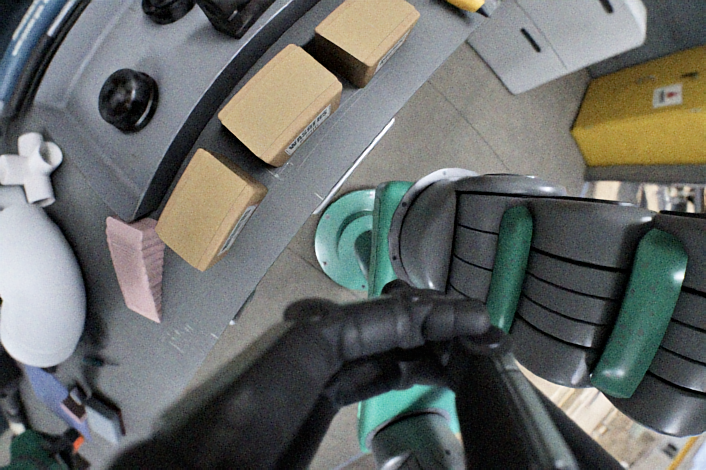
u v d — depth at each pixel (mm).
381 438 284
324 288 1148
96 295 173
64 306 117
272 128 154
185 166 185
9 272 66
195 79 171
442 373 65
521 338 116
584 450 94
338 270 1101
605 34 479
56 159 141
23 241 85
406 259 235
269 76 148
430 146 1152
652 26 579
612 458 70
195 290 200
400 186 259
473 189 170
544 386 1754
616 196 1582
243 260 206
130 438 196
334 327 51
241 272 206
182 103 172
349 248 1000
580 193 1428
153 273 174
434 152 1160
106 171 153
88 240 166
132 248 149
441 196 204
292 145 174
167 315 196
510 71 1062
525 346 111
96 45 131
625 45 438
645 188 1769
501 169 1247
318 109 158
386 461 243
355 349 54
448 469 199
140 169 171
